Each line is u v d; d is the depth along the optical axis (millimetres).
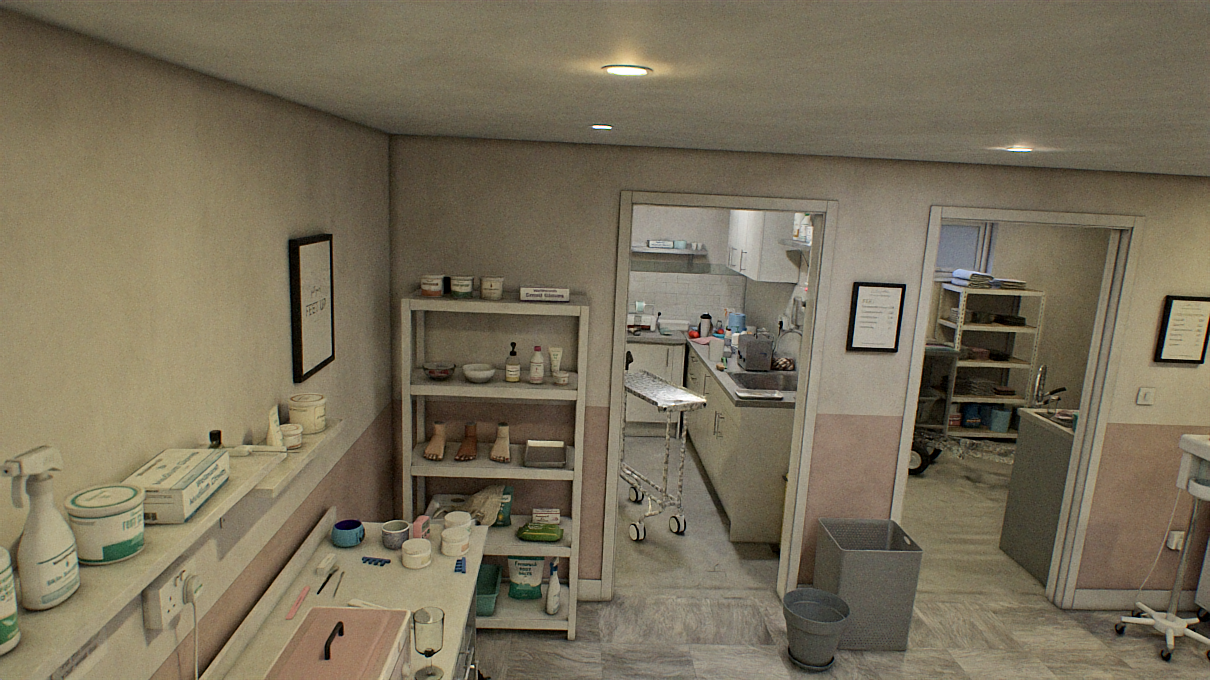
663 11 935
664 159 3477
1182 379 3798
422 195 3469
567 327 3621
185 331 1646
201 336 1720
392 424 3686
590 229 3530
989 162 3411
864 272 3622
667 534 4726
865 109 1779
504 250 3535
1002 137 2267
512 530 3608
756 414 4501
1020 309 7078
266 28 1148
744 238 5782
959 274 6787
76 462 1288
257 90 1959
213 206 1754
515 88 1705
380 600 2197
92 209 1306
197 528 1319
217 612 1848
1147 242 3645
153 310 1514
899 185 3543
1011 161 3273
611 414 3706
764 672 3378
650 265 6859
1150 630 3855
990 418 6967
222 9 1030
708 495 5380
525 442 3730
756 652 3526
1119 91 1346
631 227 3533
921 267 3627
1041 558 4316
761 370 5303
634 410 6529
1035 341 6710
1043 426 4346
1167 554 3998
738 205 3522
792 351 5426
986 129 2073
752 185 3517
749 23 976
